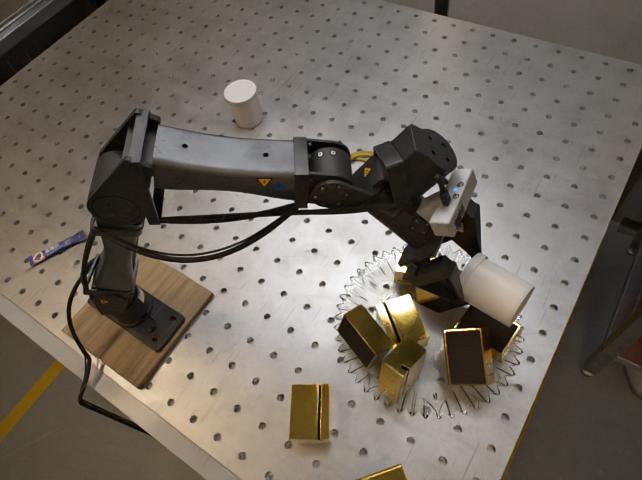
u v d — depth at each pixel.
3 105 1.293
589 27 1.339
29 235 1.042
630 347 1.320
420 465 0.710
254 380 0.819
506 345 0.728
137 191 0.538
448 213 0.558
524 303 0.672
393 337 0.771
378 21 1.270
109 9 1.474
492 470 0.694
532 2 1.371
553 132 1.001
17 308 0.951
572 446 1.390
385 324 0.784
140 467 1.517
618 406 1.429
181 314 0.868
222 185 0.556
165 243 0.983
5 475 1.559
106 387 0.841
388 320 0.787
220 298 0.900
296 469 0.729
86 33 1.422
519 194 0.933
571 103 1.036
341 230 0.943
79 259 0.990
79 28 1.441
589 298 1.610
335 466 0.724
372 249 0.912
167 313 0.872
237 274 0.922
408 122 1.069
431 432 0.731
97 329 0.885
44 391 1.693
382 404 0.762
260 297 0.890
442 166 0.554
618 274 1.641
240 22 1.349
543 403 1.460
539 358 0.767
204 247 0.965
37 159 1.165
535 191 0.932
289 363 0.817
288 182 0.559
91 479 1.517
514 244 0.878
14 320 0.937
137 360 0.843
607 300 1.599
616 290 1.613
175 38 1.350
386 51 1.210
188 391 0.815
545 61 1.112
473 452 0.710
